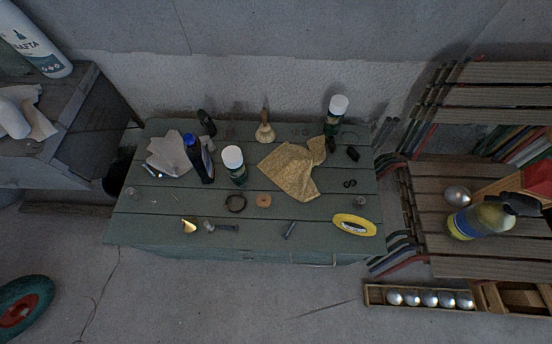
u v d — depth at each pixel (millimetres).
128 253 1286
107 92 966
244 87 967
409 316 1164
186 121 1022
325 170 919
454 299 1130
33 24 728
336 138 987
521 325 1159
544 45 771
